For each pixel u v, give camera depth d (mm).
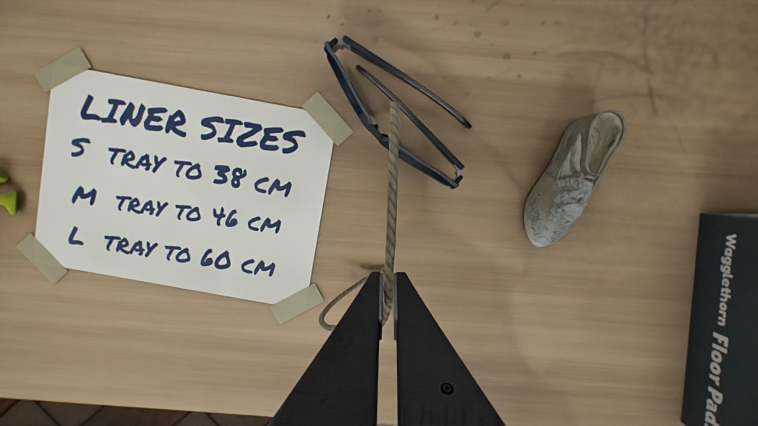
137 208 338
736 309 303
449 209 340
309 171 335
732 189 339
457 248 343
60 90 329
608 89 331
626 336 350
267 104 331
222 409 355
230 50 328
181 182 336
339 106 332
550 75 330
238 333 349
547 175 320
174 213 338
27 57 329
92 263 342
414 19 326
